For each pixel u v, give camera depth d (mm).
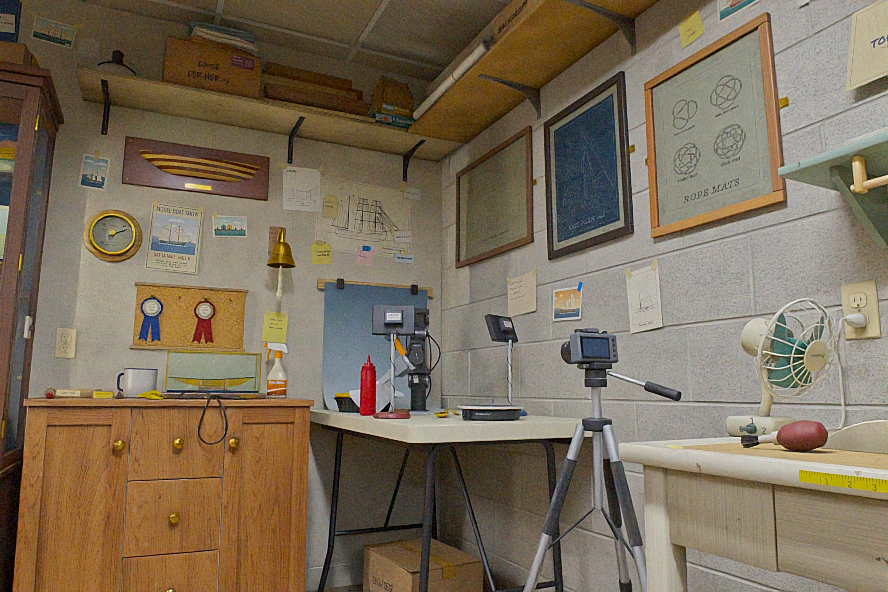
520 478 2260
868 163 1096
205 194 2572
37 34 2365
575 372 2014
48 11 2395
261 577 2062
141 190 2463
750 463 744
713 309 1534
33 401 1828
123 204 2427
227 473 2054
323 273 2751
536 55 2082
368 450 2731
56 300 2280
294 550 2114
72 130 2379
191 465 2009
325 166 2823
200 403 2036
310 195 2771
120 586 1888
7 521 1957
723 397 1487
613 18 1840
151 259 2443
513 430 1679
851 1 1258
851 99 1248
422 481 2823
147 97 2387
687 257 1622
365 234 2864
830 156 1081
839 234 1255
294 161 2762
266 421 2133
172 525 1959
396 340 2372
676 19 1711
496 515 2390
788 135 1380
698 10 1636
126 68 2314
